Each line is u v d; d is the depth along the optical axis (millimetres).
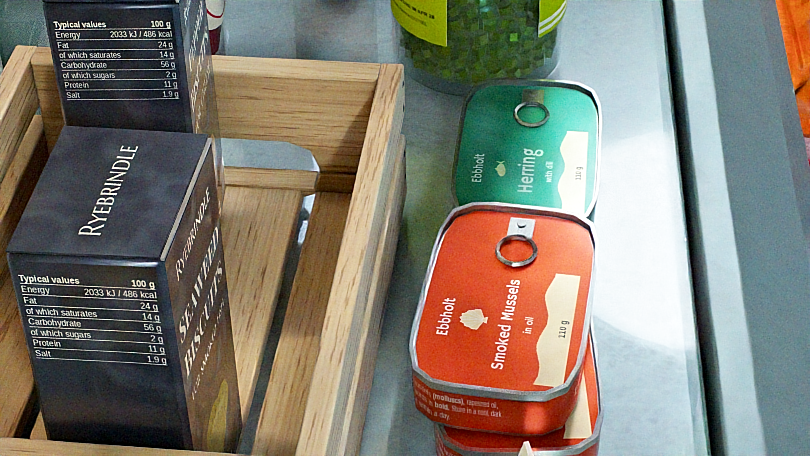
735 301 697
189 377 539
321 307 685
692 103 806
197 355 547
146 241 503
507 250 653
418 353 609
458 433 611
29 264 502
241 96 715
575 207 711
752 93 843
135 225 509
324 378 566
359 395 622
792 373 685
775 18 955
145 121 642
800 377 687
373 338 657
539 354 608
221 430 592
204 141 541
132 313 511
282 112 718
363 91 707
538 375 599
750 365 668
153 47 621
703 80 821
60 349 524
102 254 499
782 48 934
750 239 737
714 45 850
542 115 762
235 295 692
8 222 702
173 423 541
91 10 611
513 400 593
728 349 675
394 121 686
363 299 617
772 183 790
